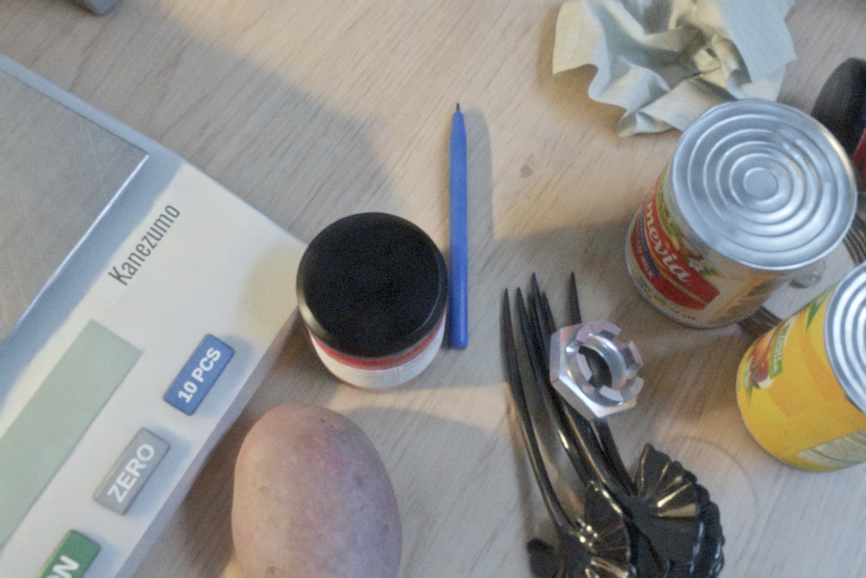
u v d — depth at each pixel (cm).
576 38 48.1
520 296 45.0
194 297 40.1
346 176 47.2
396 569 37.1
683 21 49.1
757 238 37.1
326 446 37.2
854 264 46.5
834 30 51.2
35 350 37.6
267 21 50.2
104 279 38.9
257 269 41.3
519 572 40.9
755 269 36.9
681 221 37.6
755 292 39.7
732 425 43.5
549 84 49.5
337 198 46.8
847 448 37.2
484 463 42.5
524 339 44.1
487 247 46.1
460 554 41.1
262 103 48.5
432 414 43.2
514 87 49.3
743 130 38.7
